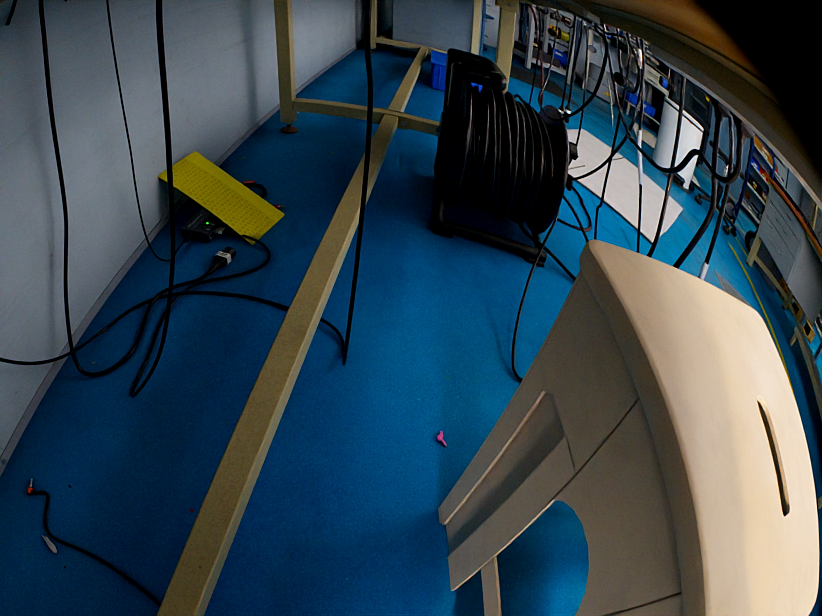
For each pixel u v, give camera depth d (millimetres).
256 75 997
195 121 845
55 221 596
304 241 859
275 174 997
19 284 574
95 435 673
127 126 647
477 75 524
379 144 863
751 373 163
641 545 179
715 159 134
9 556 584
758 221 1587
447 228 849
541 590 533
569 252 863
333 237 687
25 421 681
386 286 793
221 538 473
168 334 758
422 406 674
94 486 634
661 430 158
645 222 985
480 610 530
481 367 705
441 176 789
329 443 652
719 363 166
